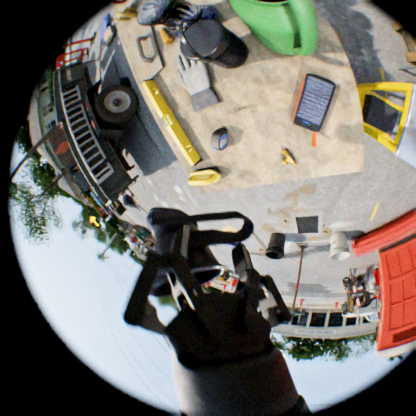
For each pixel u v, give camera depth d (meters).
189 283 0.071
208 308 0.061
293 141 0.374
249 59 0.240
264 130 0.382
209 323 0.051
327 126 0.302
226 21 0.149
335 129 0.297
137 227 6.126
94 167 0.859
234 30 0.174
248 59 0.241
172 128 0.423
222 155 0.496
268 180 0.505
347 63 0.152
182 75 0.292
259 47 0.206
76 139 0.588
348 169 0.355
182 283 0.068
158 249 0.119
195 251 0.128
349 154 0.323
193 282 0.073
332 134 0.311
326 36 0.117
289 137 0.370
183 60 0.249
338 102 0.243
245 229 0.174
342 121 0.272
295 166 0.428
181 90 0.351
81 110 0.559
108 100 0.795
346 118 0.261
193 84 0.307
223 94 0.336
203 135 0.460
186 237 0.111
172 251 0.094
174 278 0.086
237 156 0.479
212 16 0.128
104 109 0.760
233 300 0.081
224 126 0.413
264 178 0.505
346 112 0.250
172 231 0.142
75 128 0.559
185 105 0.391
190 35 0.115
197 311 0.056
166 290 0.118
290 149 0.395
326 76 0.208
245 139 0.424
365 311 2.795
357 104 0.218
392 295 0.687
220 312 0.067
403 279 0.683
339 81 0.201
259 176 0.506
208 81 0.301
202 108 0.371
